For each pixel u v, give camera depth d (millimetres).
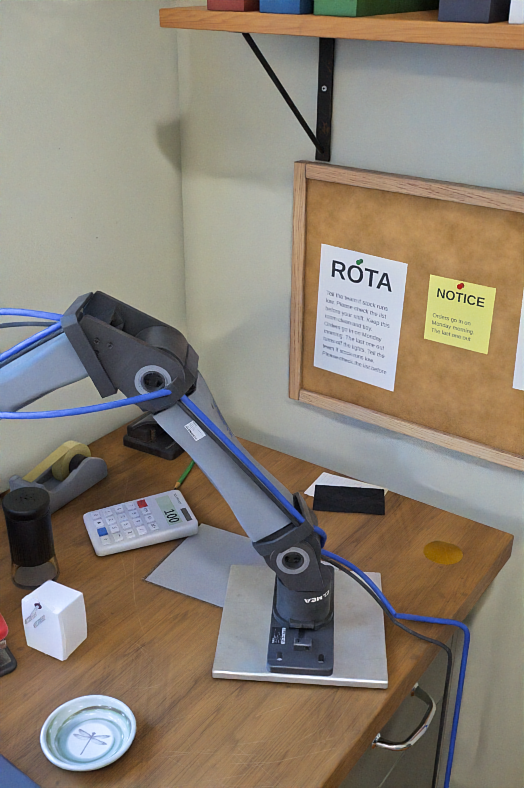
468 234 1227
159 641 1057
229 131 1416
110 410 1513
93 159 1330
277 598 1052
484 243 1218
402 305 1328
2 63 1155
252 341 1548
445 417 1356
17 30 1160
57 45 1220
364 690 988
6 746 915
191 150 1474
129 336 871
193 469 1410
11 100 1181
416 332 1331
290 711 960
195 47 1396
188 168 1492
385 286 1333
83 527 1266
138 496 1339
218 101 1407
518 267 1202
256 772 888
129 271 1461
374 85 1244
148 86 1385
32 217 1263
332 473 1402
